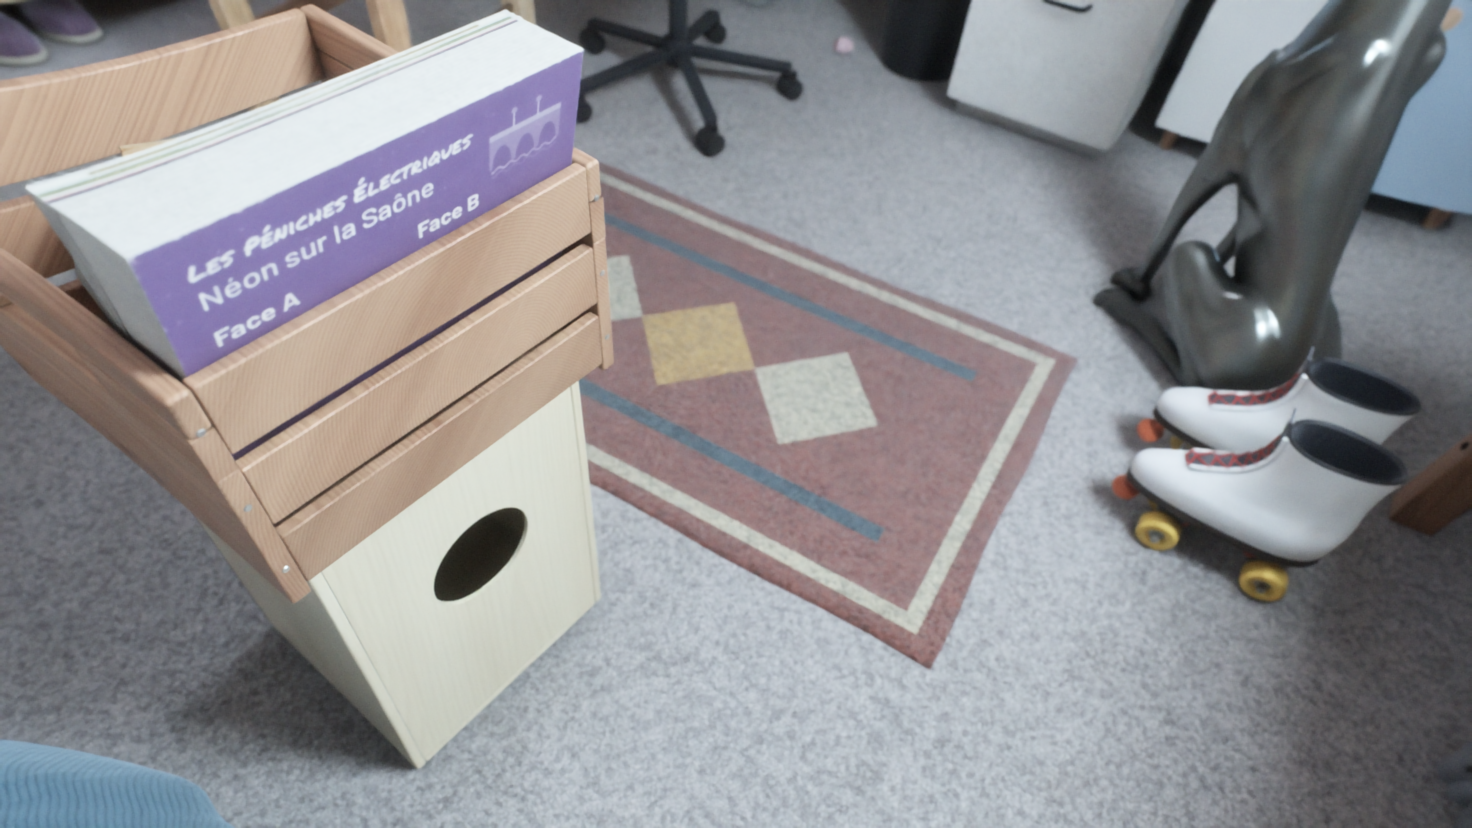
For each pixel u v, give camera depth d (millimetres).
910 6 2118
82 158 742
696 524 1312
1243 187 1438
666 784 1073
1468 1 1675
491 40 610
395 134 528
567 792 1060
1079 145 2066
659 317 1604
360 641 828
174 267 466
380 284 589
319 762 1066
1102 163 2049
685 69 2008
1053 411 1524
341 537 688
